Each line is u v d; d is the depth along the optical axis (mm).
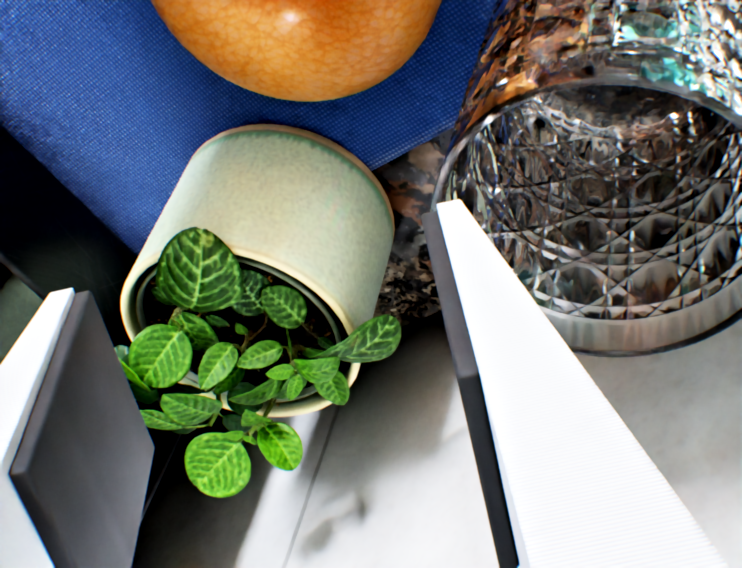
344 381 365
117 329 403
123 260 418
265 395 362
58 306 118
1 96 410
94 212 440
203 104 389
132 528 117
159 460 397
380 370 461
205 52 322
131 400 127
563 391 83
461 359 93
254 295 348
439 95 359
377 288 379
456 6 336
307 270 339
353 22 303
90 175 427
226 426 379
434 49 348
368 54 308
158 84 388
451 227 112
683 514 69
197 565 448
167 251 332
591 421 79
